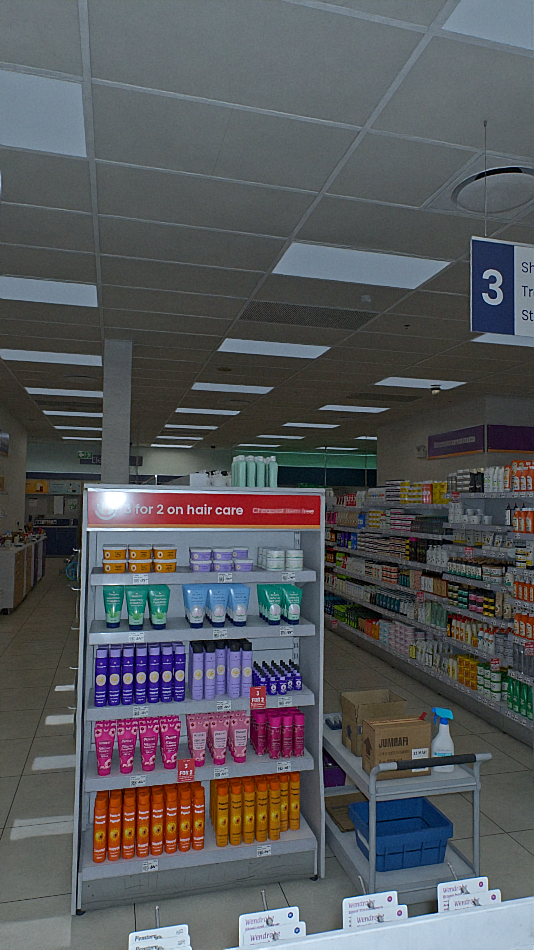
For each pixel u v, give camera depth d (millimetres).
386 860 2372
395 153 2962
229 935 2286
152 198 3433
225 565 2629
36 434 15730
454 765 2512
